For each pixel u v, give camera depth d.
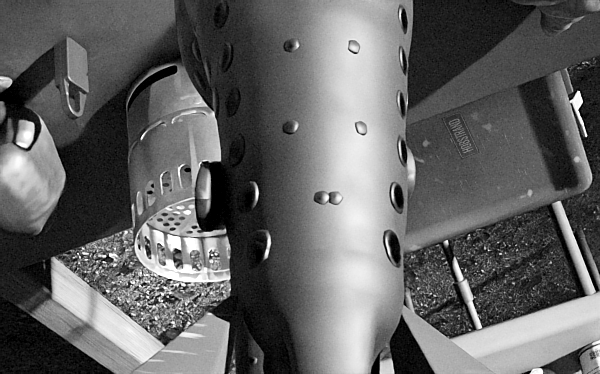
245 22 0.203
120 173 0.675
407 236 1.468
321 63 0.193
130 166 0.580
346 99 0.192
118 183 0.684
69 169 0.663
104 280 2.533
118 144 0.651
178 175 0.542
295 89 0.192
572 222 2.670
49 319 2.427
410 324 0.194
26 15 0.550
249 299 0.187
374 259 0.184
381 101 0.197
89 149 0.650
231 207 0.197
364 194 0.188
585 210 2.632
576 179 1.410
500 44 0.632
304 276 0.180
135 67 0.596
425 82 0.650
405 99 0.210
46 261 2.369
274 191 0.188
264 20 0.199
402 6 0.214
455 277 1.796
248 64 0.199
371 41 0.199
